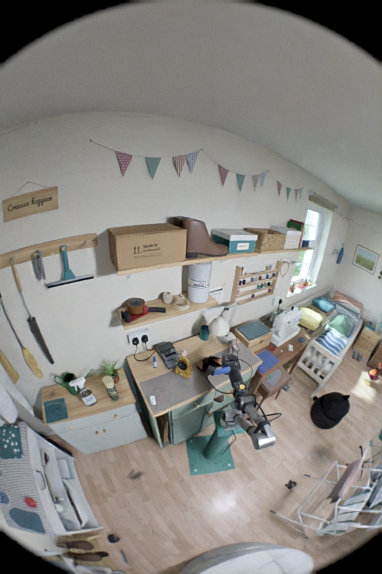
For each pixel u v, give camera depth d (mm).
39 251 674
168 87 389
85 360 1114
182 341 1446
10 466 354
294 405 1786
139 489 977
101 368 1215
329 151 698
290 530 488
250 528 621
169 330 1385
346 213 2276
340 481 446
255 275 1523
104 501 788
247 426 669
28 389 932
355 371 2110
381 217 1862
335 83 143
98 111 503
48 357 885
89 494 805
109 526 560
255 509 801
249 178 1108
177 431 1206
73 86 244
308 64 120
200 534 609
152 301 1166
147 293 1144
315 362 1801
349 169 825
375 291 2290
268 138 839
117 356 1243
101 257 896
